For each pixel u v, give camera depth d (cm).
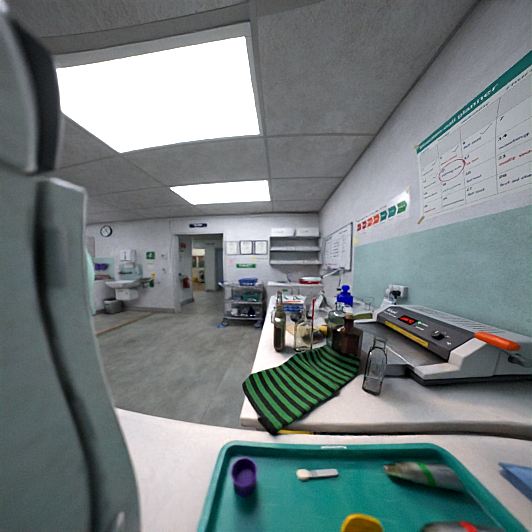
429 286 66.7
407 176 76.6
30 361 6.5
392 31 47.5
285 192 197.9
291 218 278.2
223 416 91.3
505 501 15.4
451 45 49.0
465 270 51.4
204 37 47.9
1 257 5.7
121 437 10.8
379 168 99.7
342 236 168.4
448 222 57.7
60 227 8.3
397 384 34.8
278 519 13.6
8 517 6.1
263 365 44.6
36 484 6.5
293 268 285.0
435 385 33.2
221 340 201.8
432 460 18.1
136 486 11.5
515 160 35.5
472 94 43.0
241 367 145.8
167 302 312.3
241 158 129.6
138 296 315.9
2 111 5.5
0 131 5.4
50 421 6.9
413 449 18.7
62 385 8.3
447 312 57.6
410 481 15.9
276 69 58.4
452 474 15.9
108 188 170.1
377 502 14.7
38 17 47.0
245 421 26.9
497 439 20.6
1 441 5.6
